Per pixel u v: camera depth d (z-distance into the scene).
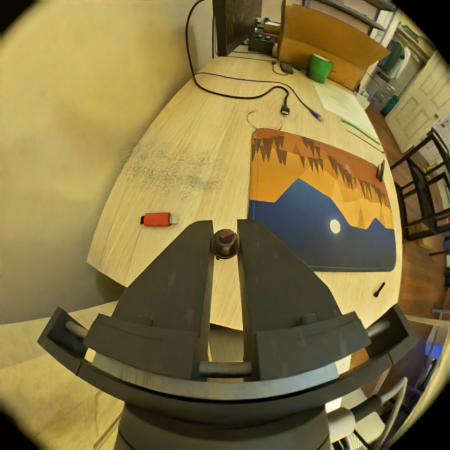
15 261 0.099
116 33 0.105
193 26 0.254
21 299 0.101
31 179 0.115
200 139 0.241
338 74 0.282
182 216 0.206
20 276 0.106
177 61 0.315
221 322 0.167
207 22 0.290
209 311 0.062
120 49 0.141
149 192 0.220
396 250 0.160
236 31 0.156
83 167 0.213
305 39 0.214
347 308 0.151
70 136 0.160
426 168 0.949
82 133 0.181
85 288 0.270
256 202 0.201
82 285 0.260
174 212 0.208
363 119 0.257
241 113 0.256
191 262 0.065
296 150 0.221
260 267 0.059
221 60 0.363
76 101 0.136
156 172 0.229
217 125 0.249
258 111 0.257
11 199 0.087
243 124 0.247
